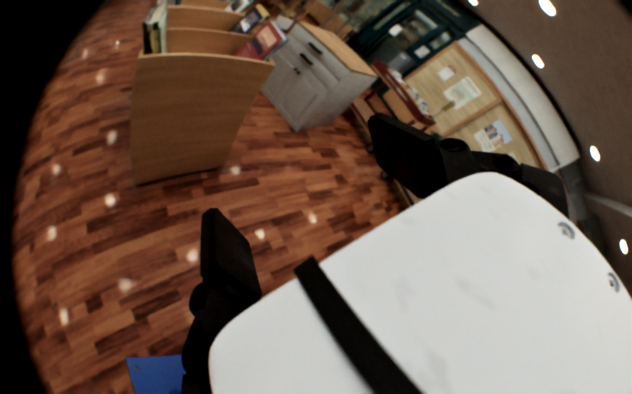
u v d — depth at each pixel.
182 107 0.595
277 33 0.619
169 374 0.608
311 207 1.652
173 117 0.603
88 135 0.452
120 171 0.675
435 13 2.760
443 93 3.302
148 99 0.426
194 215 1.000
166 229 0.856
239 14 0.663
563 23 0.639
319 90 1.533
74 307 0.315
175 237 0.885
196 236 0.977
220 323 0.052
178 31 0.392
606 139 1.269
